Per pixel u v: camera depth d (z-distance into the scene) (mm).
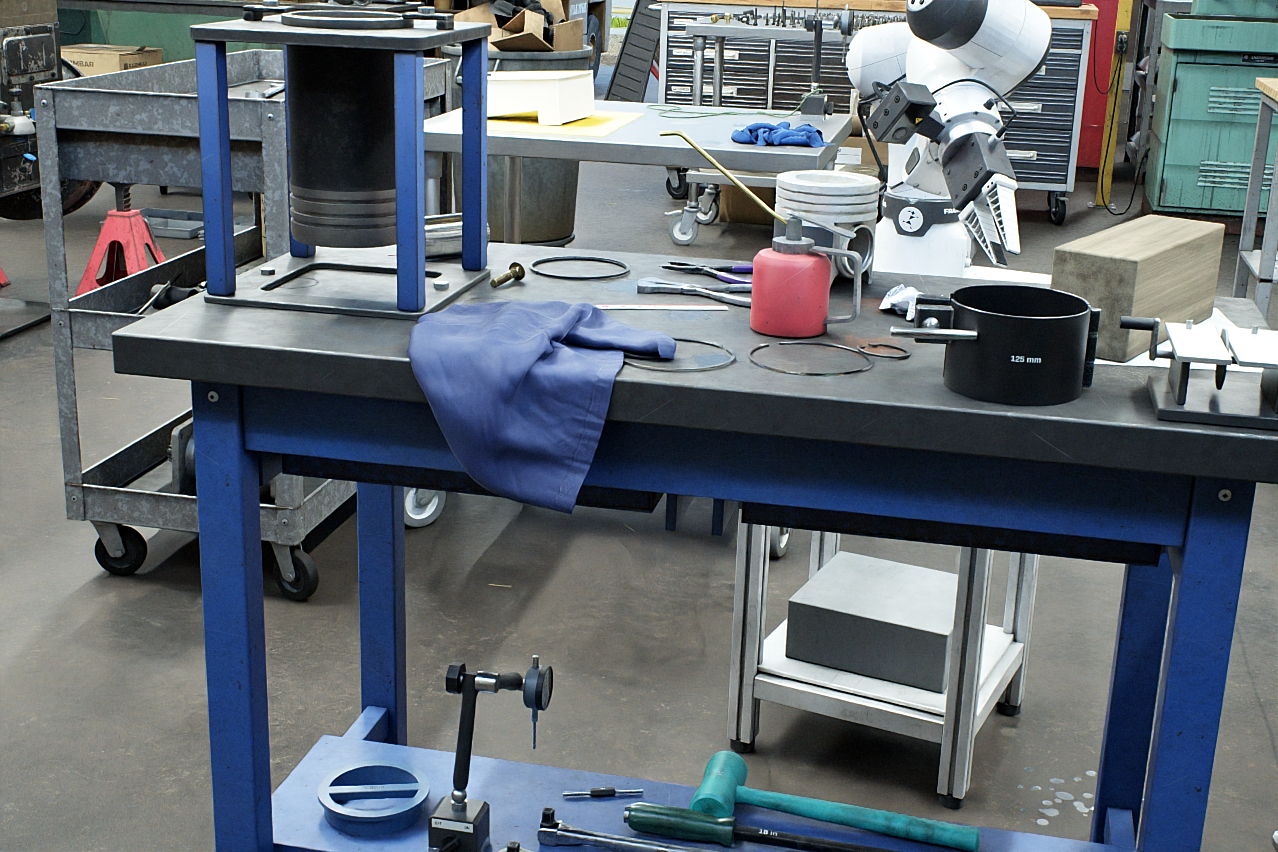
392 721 2338
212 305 1806
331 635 3009
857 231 1987
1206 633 1572
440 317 1761
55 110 2933
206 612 1814
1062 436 1497
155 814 2404
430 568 3328
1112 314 1674
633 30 10879
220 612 1810
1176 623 1576
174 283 3501
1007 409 1513
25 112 4752
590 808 2038
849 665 2584
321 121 1791
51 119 2937
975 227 1817
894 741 2686
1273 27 6882
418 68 1700
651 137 3271
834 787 2538
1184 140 7157
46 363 4694
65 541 3407
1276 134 7067
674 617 3133
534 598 3199
